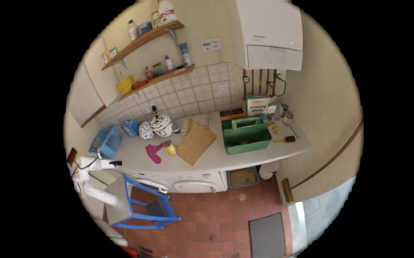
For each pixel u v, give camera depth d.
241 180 1.327
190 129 0.823
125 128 0.900
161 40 0.511
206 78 0.780
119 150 0.903
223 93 0.887
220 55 0.639
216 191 1.263
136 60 0.577
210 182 0.938
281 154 0.590
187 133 0.833
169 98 0.885
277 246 0.539
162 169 0.674
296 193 0.718
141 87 0.579
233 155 0.666
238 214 1.029
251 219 0.942
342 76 0.176
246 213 1.015
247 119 0.561
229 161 0.642
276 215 0.877
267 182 1.240
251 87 0.853
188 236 0.870
